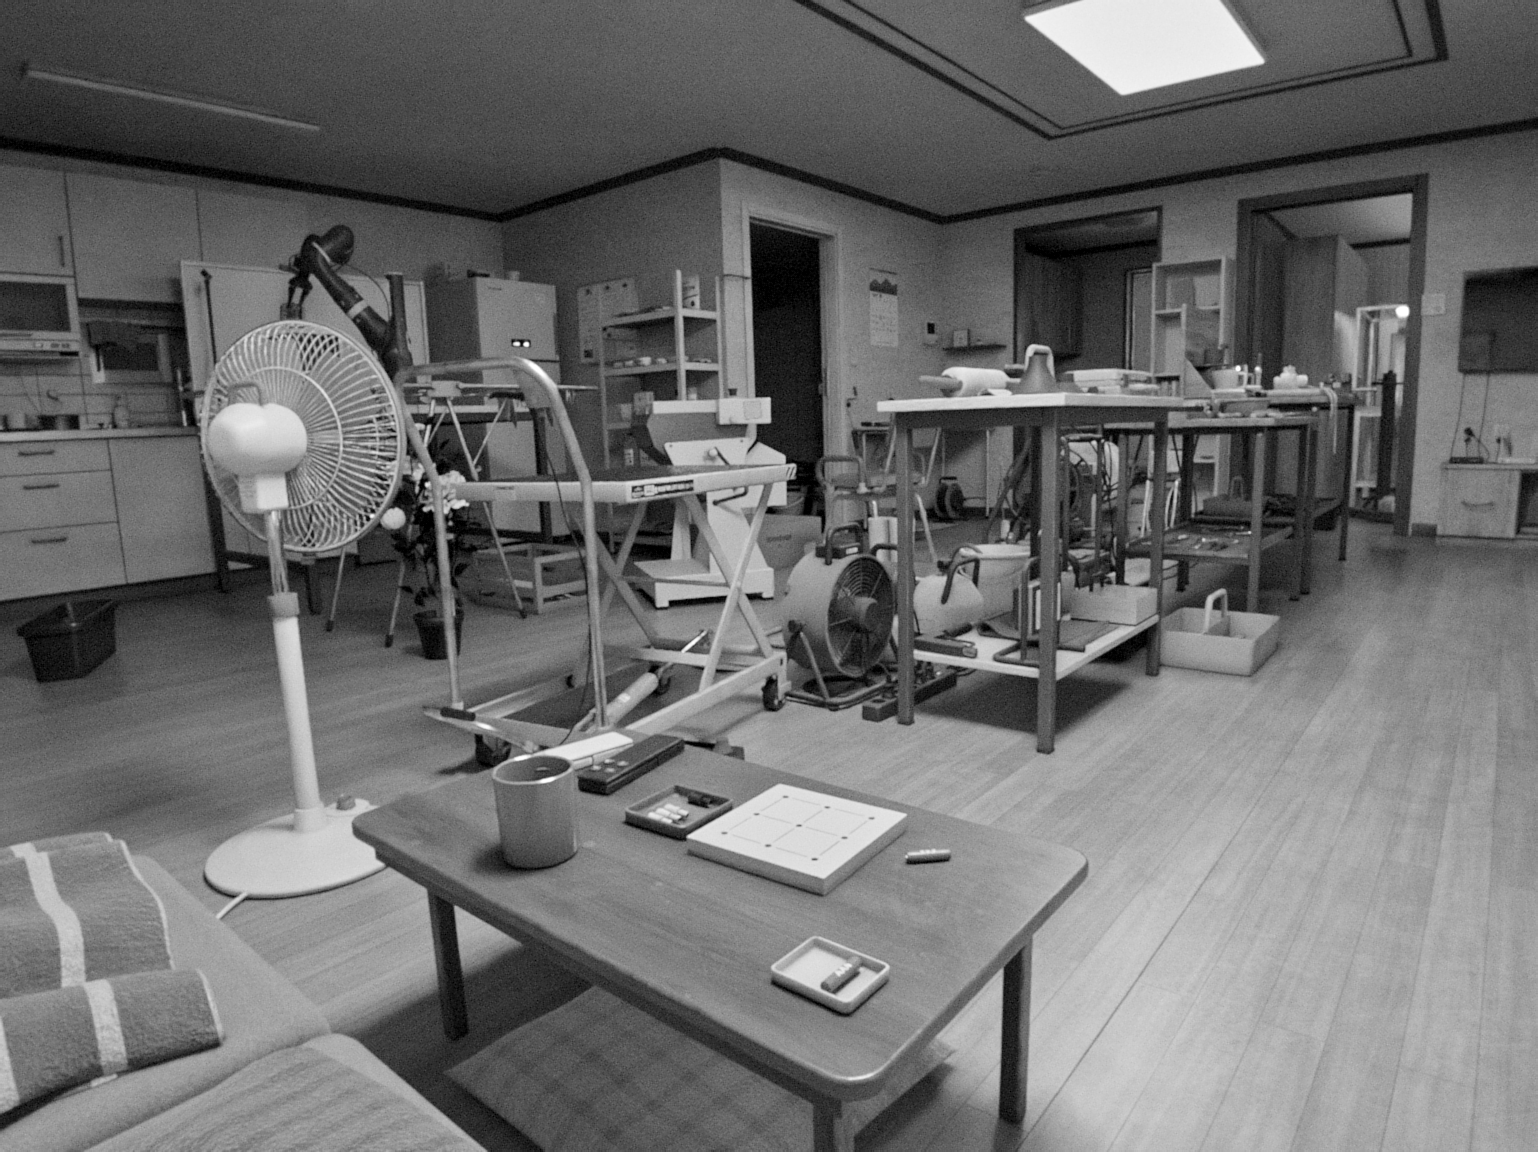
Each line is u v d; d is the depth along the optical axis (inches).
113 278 172.10
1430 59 150.85
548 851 35.49
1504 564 166.11
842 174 222.77
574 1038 39.28
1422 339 201.65
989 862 34.93
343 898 57.17
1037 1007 44.36
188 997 31.77
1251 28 137.69
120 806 72.56
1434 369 201.05
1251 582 115.05
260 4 121.85
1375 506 241.70
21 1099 27.50
